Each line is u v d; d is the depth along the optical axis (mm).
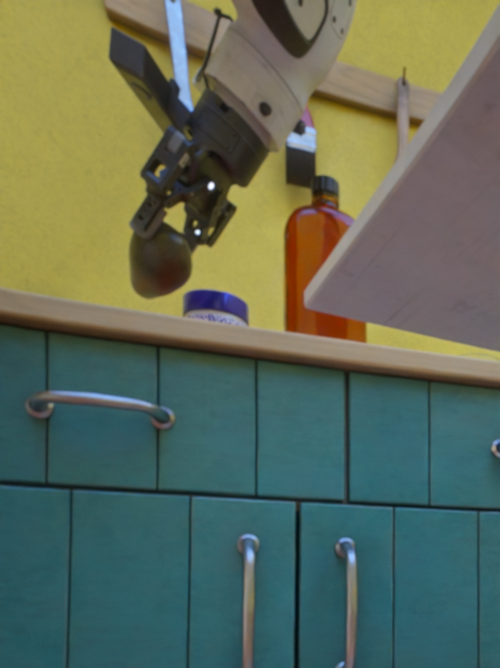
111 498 624
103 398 584
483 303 427
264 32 711
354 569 653
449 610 728
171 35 1127
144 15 1149
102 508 622
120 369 631
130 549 628
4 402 601
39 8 1120
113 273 1125
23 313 596
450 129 275
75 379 619
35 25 1116
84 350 622
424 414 727
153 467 637
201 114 734
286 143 1180
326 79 1239
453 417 738
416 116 1293
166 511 639
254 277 1198
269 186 1213
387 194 319
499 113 267
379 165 1282
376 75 1270
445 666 724
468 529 739
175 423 644
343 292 413
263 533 667
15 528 599
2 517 597
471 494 741
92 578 617
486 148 286
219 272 1179
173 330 633
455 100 262
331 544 688
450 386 738
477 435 746
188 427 648
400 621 709
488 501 748
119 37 704
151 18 1152
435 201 322
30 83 1107
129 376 633
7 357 603
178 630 638
